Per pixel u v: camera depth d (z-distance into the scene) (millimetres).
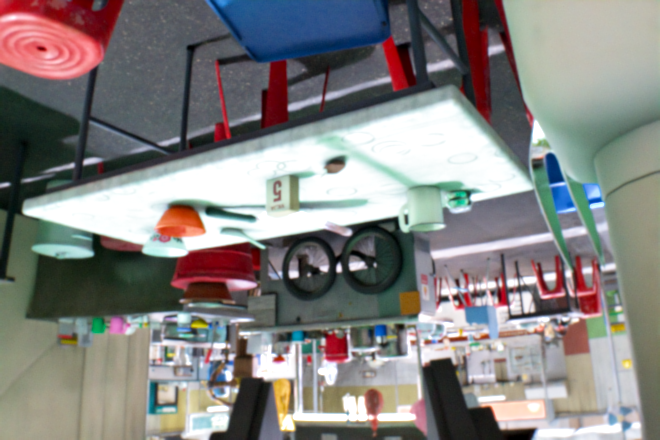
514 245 5858
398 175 1248
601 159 121
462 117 979
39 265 4113
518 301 9014
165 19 2003
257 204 1423
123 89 2469
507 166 1221
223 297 2986
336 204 1440
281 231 1689
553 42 116
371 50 2230
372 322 4462
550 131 120
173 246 1599
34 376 3957
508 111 2780
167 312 3273
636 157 111
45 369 4048
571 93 111
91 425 4189
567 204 1809
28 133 2884
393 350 4664
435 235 5211
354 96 2586
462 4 1811
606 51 108
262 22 1462
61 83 2404
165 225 1359
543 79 115
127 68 2305
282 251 5657
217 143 1233
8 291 3964
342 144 1074
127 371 4644
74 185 1460
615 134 114
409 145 1089
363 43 1556
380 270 4648
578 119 112
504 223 4916
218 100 2588
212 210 1425
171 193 1329
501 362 10895
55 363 4135
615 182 115
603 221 5086
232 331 7148
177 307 3248
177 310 3240
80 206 1425
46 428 3877
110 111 2665
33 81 2381
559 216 4799
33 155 3170
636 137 111
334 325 4619
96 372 4393
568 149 126
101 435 4231
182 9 1953
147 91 2492
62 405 4062
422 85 1015
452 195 1362
